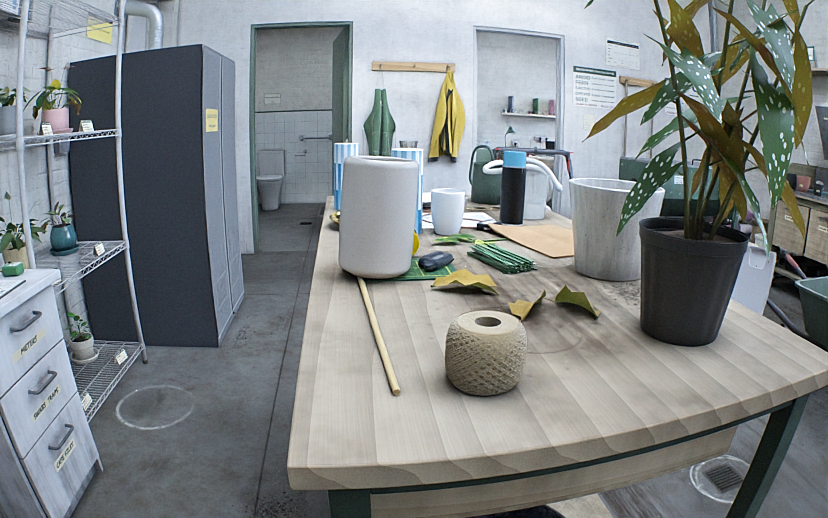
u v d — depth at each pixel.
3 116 1.303
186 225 2.363
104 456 1.500
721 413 0.430
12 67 1.556
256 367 2.344
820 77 3.086
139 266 2.376
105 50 2.509
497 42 7.002
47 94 1.740
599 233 0.833
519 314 0.694
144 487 1.384
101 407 1.821
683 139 0.542
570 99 4.480
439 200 1.178
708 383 0.476
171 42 3.757
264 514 1.355
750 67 0.498
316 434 0.419
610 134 4.614
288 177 7.090
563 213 4.742
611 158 4.674
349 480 0.382
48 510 0.976
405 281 0.857
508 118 7.295
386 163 0.791
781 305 3.004
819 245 2.751
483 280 0.827
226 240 2.814
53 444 1.104
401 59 4.206
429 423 0.442
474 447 0.403
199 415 1.881
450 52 4.243
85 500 1.242
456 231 1.207
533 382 0.513
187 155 2.282
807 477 1.238
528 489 0.572
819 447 1.382
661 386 0.483
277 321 2.929
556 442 0.404
